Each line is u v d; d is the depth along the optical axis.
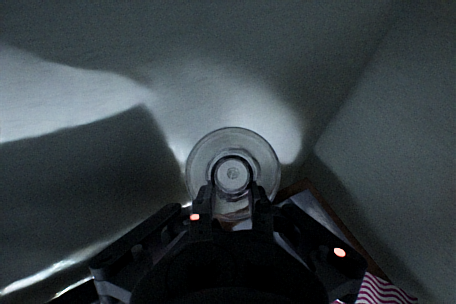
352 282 0.089
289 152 0.628
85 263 0.567
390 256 0.583
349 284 0.089
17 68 0.174
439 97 0.345
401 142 0.425
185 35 0.211
